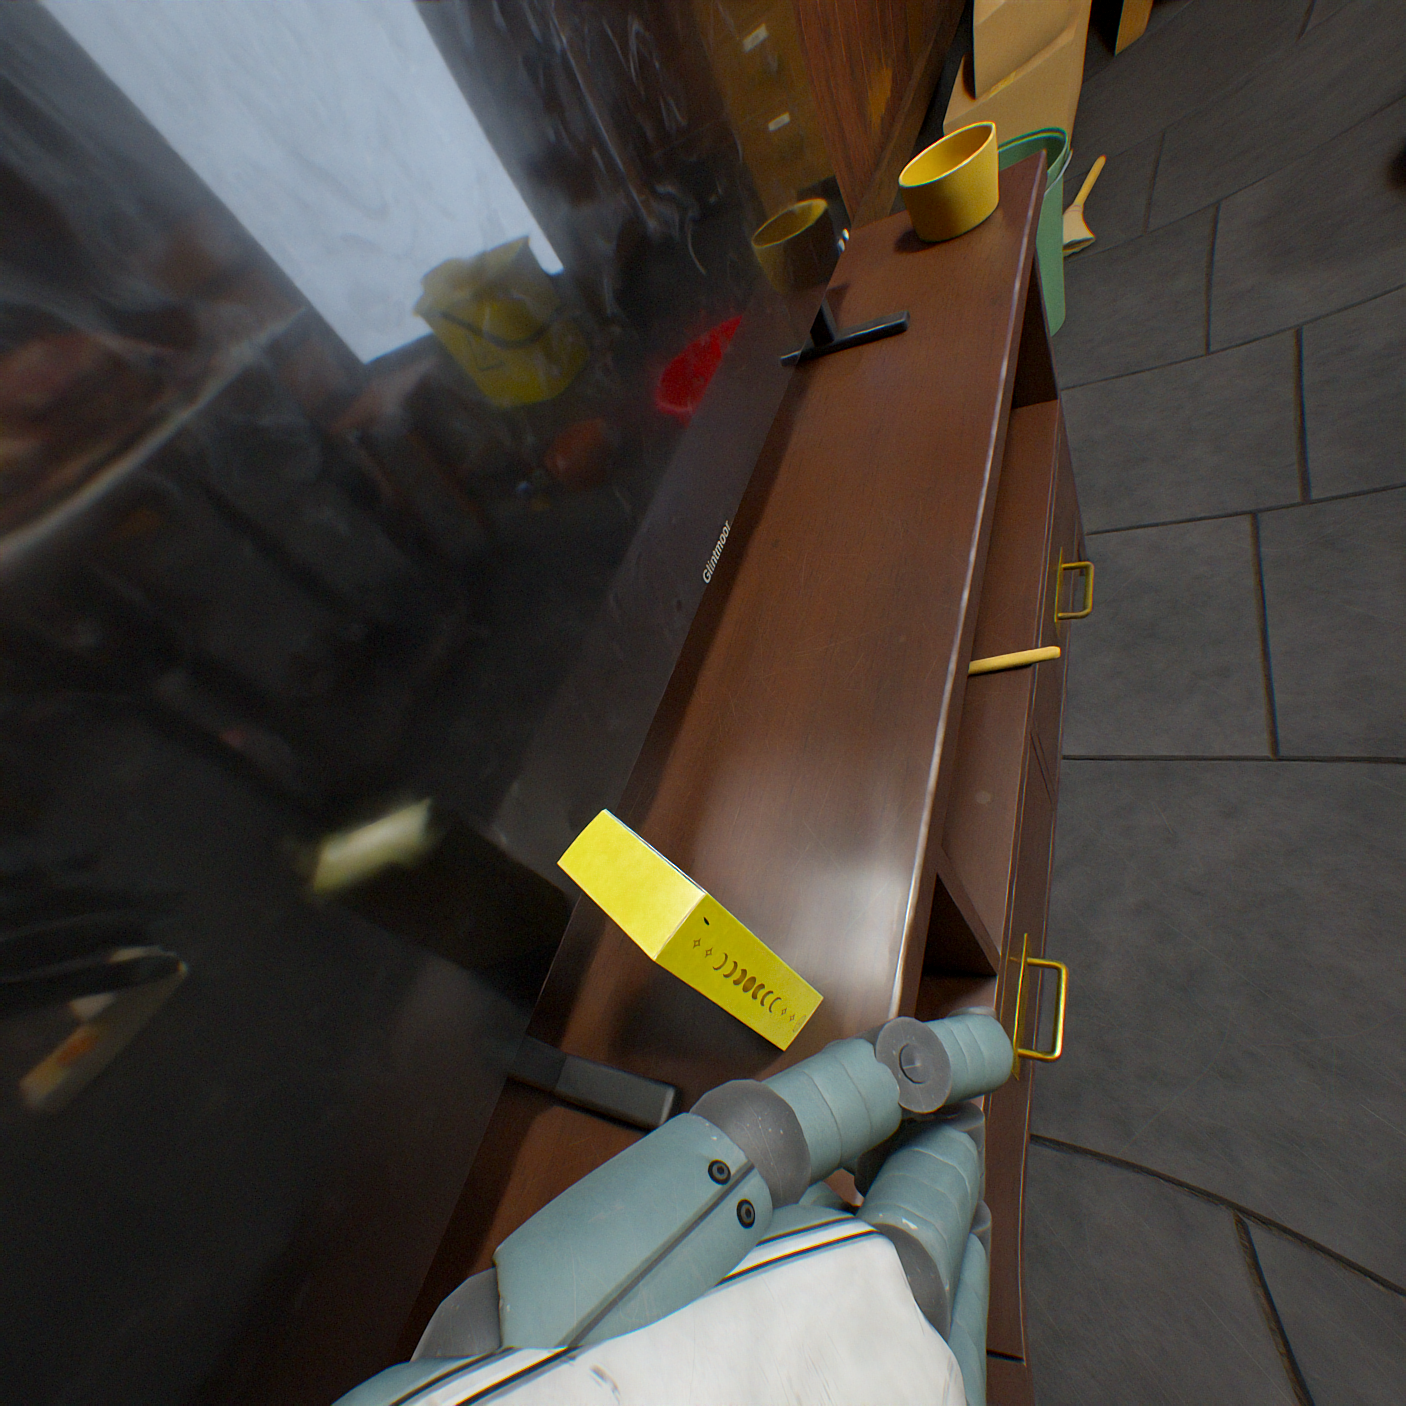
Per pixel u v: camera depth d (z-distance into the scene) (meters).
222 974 0.252
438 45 0.342
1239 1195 0.675
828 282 0.705
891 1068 0.136
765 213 0.601
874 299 0.760
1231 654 0.955
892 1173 0.133
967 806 0.678
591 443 0.418
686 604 0.493
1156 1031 0.758
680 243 0.497
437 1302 0.362
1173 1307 0.660
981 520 0.508
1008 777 0.677
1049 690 0.820
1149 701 0.971
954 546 0.501
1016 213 0.729
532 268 0.383
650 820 0.482
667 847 0.462
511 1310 0.094
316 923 0.280
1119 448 1.256
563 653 0.394
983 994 0.580
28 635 0.216
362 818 0.297
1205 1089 0.716
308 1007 0.276
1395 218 1.280
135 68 0.254
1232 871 0.811
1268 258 1.360
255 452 0.266
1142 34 2.058
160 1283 0.246
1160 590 1.059
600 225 0.429
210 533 0.253
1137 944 0.812
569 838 0.395
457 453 0.341
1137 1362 0.656
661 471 0.473
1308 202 1.396
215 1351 0.260
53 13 0.245
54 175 0.235
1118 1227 0.691
